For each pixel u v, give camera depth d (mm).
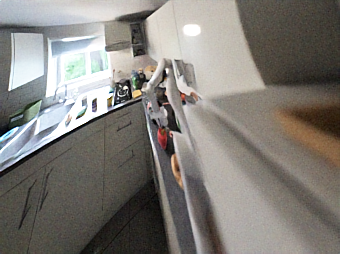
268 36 339
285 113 180
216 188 189
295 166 155
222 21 369
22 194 970
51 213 1001
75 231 1031
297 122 170
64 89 1554
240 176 147
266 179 145
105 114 1078
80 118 1097
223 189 176
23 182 971
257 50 324
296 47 352
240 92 257
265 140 173
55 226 1006
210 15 408
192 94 829
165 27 813
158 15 929
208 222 408
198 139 200
